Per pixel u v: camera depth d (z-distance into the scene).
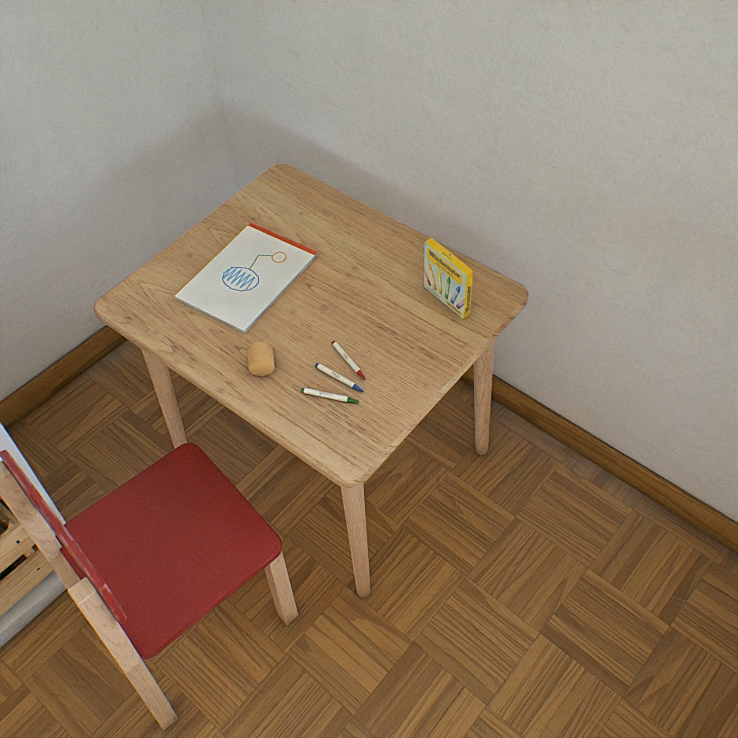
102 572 1.409
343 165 1.769
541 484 1.787
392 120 1.581
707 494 1.648
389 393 1.352
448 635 1.605
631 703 1.526
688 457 1.617
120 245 1.922
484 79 1.374
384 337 1.423
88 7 1.588
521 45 1.287
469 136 1.473
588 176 1.353
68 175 1.728
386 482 1.805
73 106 1.661
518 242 1.555
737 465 1.543
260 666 1.587
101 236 1.868
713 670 1.556
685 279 1.354
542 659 1.574
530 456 1.828
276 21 1.633
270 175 1.686
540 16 1.236
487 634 1.604
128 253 1.952
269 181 1.676
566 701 1.530
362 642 1.604
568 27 1.217
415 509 1.763
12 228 1.693
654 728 1.502
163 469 1.520
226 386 1.375
